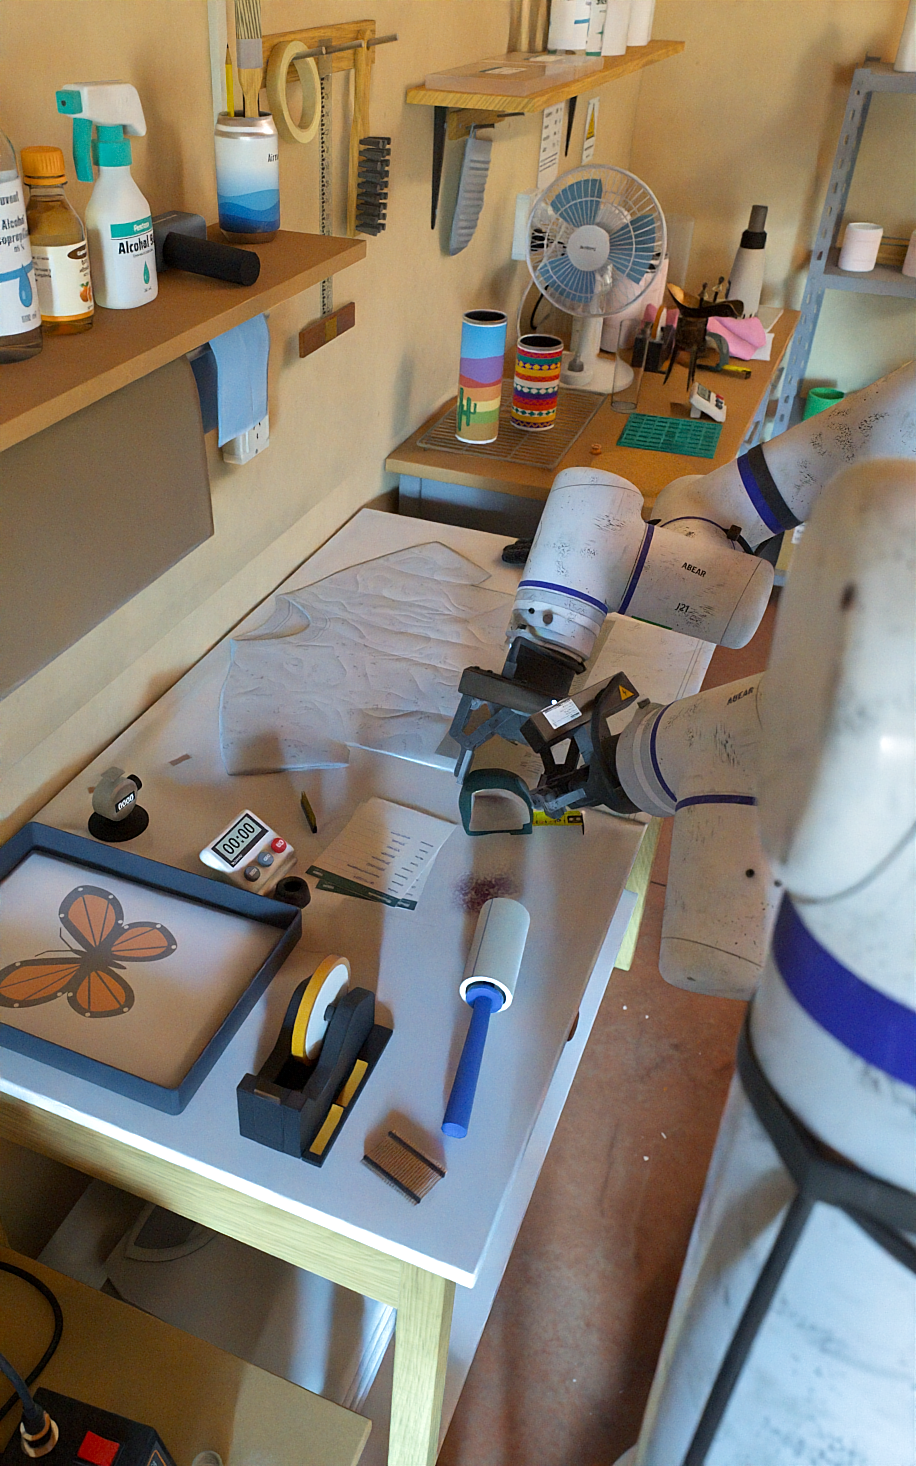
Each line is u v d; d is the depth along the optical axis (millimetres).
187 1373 1017
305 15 1387
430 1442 1099
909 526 293
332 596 1668
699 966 835
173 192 1230
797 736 335
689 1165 1828
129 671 1388
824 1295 387
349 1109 950
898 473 309
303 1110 889
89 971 1067
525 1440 1492
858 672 288
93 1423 875
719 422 2145
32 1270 1092
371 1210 882
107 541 1095
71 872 1176
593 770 1045
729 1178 424
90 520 1064
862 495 309
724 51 2897
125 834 1230
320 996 933
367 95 1529
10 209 836
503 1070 992
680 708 943
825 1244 380
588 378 2252
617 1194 1784
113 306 1016
